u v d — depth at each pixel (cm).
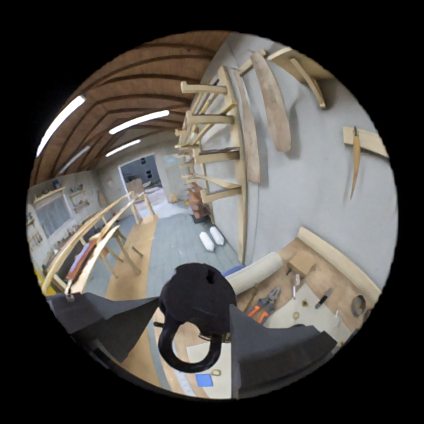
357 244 12.7
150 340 45.2
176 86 75.4
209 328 5.3
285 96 18.8
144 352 29.4
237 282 26.7
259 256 87.9
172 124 230.2
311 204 33.4
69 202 107.4
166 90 82.0
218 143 94.4
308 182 31.9
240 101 42.2
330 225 25.6
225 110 44.5
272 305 20.8
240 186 74.5
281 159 41.0
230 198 113.1
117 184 295.7
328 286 17.4
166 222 261.3
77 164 118.1
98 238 75.9
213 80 45.5
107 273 119.0
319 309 13.0
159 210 348.8
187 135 88.9
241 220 95.7
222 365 8.2
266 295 25.5
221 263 134.4
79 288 23.3
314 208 32.3
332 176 20.4
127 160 276.9
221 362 9.2
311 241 34.7
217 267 129.6
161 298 6.1
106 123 114.1
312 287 20.9
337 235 22.4
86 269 40.8
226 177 105.8
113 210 325.2
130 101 85.6
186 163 153.1
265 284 29.1
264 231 73.1
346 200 17.0
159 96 93.4
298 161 32.7
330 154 17.7
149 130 259.5
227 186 76.3
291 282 26.3
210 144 113.0
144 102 103.7
